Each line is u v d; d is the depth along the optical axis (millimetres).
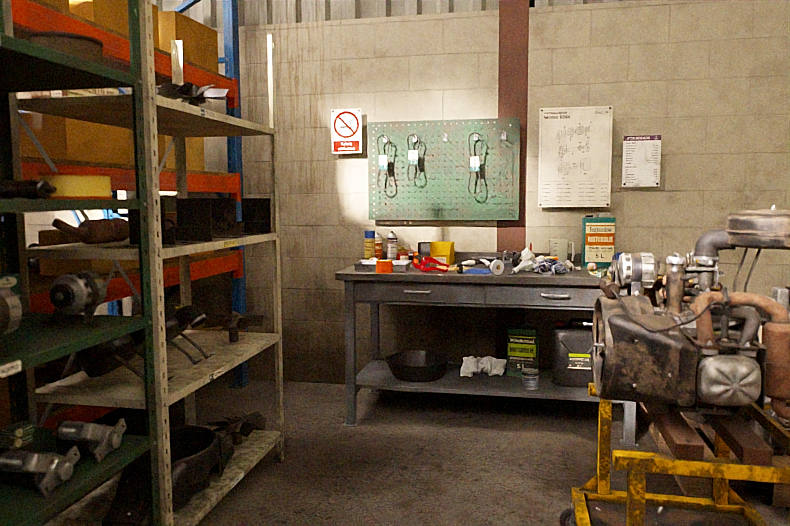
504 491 2638
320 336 4169
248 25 4098
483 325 3941
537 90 3742
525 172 3802
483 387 3364
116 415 3118
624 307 1746
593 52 3659
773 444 2601
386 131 3879
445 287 3233
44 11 2363
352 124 3935
